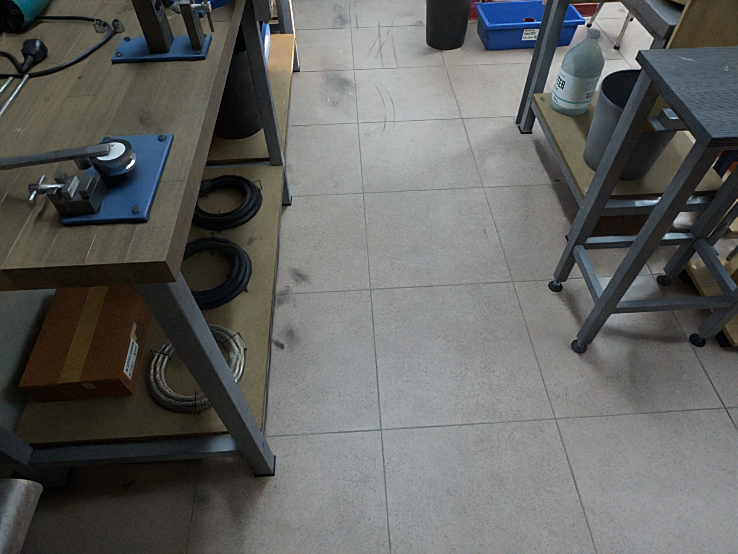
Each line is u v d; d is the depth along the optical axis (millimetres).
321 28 2869
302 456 1294
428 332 1534
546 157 2083
